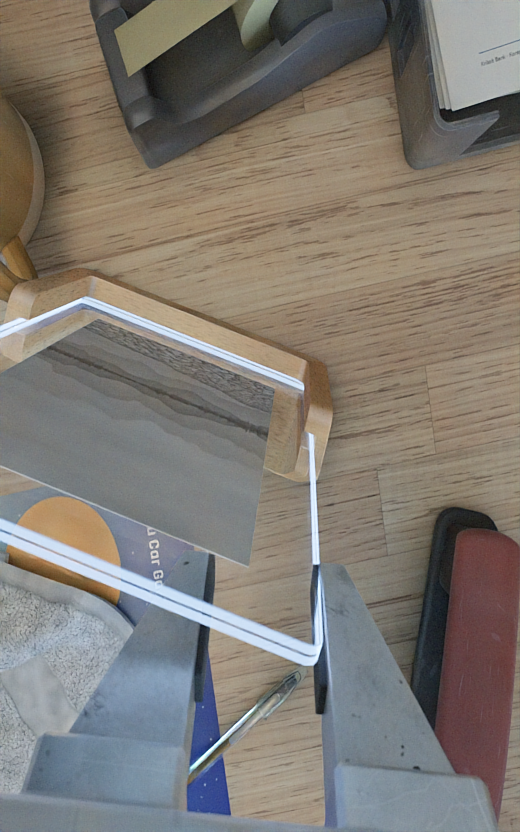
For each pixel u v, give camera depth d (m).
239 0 0.270
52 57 0.326
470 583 0.283
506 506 0.326
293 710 0.335
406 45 0.314
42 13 0.325
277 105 0.322
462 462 0.326
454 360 0.324
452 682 0.278
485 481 0.326
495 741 0.274
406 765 0.113
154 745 0.111
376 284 0.324
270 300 0.327
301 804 0.337
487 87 0.300
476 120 0.255
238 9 0.274
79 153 0.328
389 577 0.330
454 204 0.321
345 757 0.114
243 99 0.296
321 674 0.133
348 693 0.125
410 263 0.323
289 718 0.335
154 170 0.326
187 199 0.326
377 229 0.323
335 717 0.121
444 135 0.263
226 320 0.328
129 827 0.088
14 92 0.328
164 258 0.328
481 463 0.325
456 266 0.322
